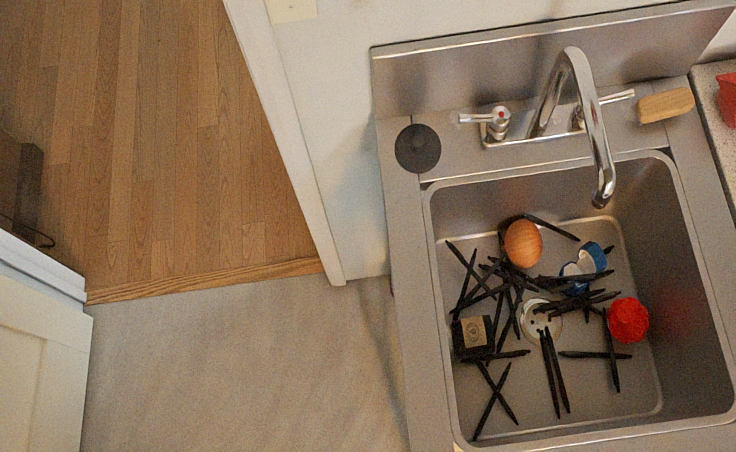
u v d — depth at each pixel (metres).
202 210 1.938
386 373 1.732
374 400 1.709
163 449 1.697
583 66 0.724
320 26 0.784
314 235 1.427
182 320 1.819
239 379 1.750
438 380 0.831
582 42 0.851
